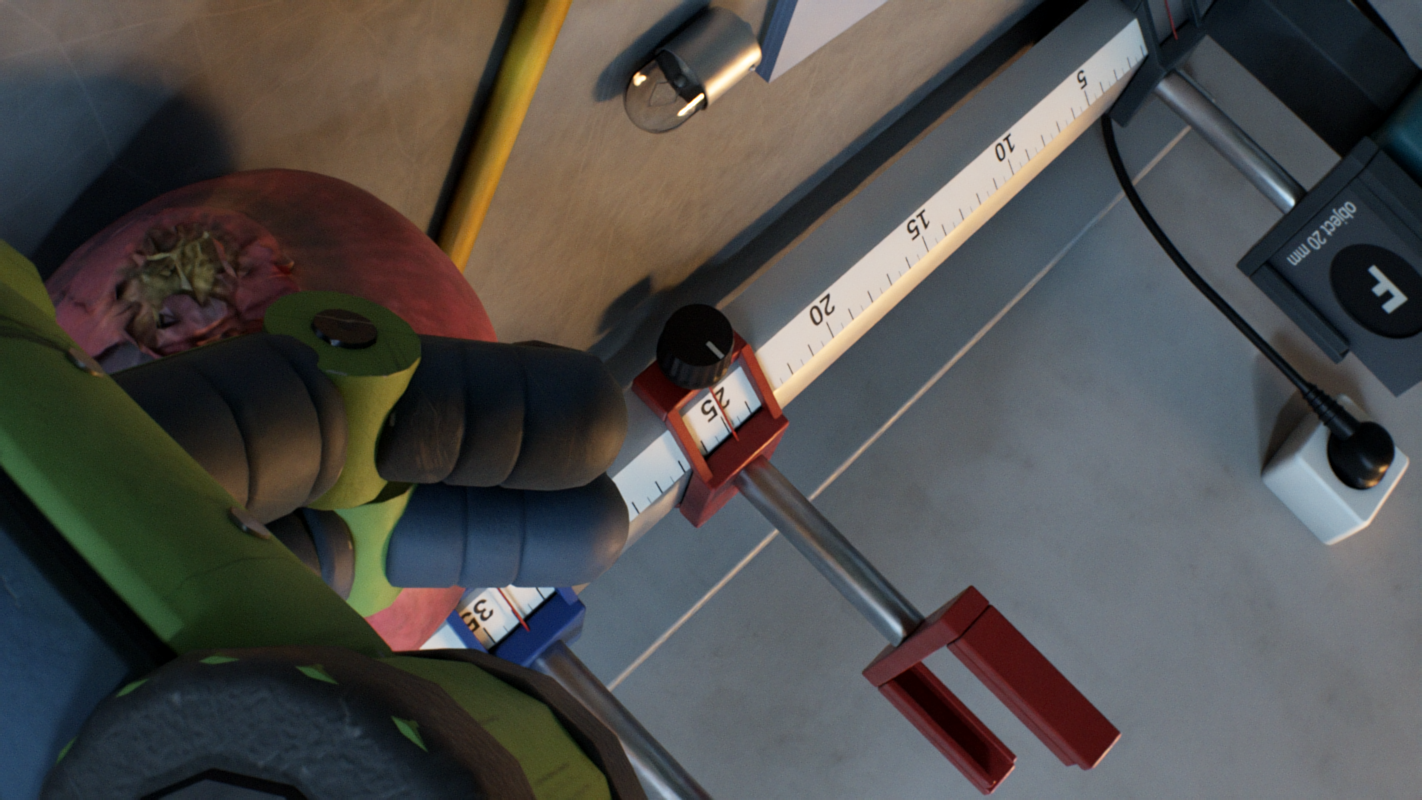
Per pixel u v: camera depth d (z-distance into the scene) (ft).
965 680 2.222
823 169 1.451
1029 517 2.355
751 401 1.373
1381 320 1.655
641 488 1.312
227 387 0.316
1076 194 2.532
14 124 0.455
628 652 2.067
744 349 1.329
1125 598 2.322
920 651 1.296
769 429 1.373
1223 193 2.707
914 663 1.334
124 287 0.431
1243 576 2.373
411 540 0.410
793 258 1.409
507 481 0.393
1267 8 1.706
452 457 0.373
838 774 2.130
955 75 1.589
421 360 0.368
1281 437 2.500
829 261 1.414
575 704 0.193
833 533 1.363
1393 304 1.622
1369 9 1.896
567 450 0.389
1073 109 1.584
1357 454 2.275
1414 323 1.610
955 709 1.450
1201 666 2.292
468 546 0.419
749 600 2.223
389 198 0.743
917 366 2.335
